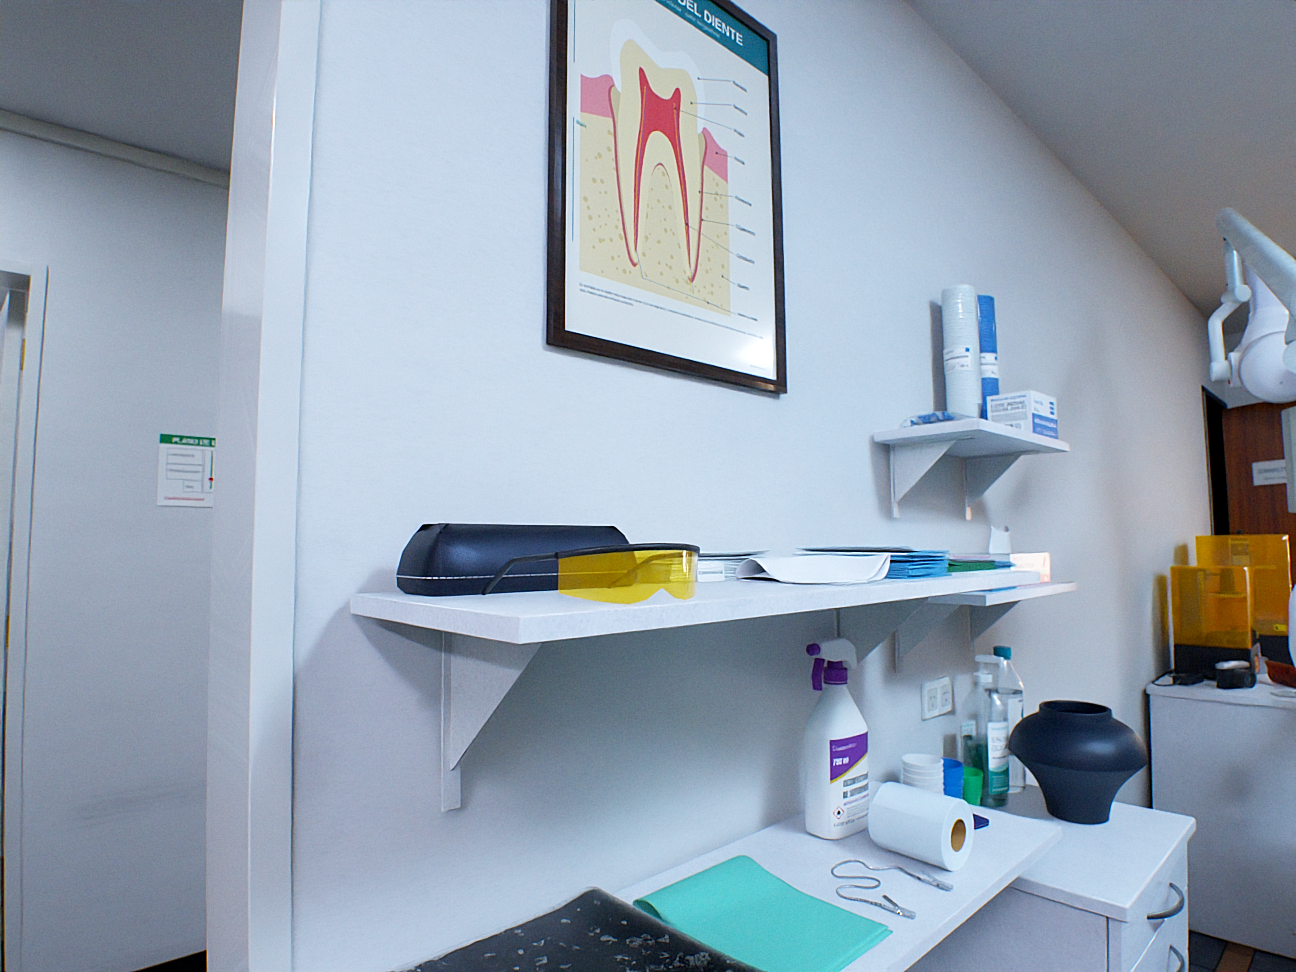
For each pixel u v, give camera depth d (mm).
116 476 1998
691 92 1021
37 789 1827
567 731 822
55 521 1895
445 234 755
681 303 980
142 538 2032
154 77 1739
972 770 1346
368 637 676
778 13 1196
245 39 749
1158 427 2824
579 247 866
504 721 768
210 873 687
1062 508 1981
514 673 627
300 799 625
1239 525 3858
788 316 1157
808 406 1179
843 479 1236
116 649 1972
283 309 635
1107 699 2174
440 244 750
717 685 994
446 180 759
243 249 690
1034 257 1958
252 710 599
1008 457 1475
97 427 1973
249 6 747
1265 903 2153
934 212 1547
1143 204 2457
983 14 1561
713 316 1023
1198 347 3538
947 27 1606
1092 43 1644
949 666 1464
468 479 757
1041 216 2023
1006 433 1228
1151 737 2418
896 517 1351
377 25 714
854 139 1337
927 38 1591
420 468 721
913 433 1236
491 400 781
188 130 1978
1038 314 1948
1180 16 1542
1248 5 1497
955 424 1182
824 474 1198
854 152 1333
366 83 704
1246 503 3820
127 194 2047
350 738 658
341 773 650
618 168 917
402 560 651
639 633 904
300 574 638
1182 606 2626
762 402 1098
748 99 1111
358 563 674
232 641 648
